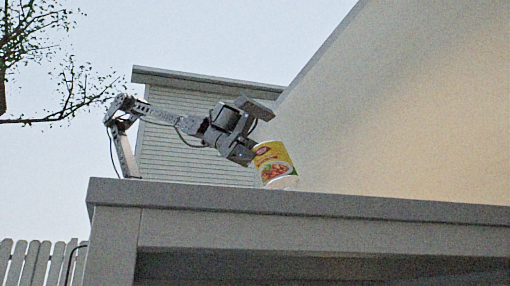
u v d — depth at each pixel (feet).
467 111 5.994
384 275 5.355
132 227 1.538
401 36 7.804
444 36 6.678
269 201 1.703
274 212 1.692
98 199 1.516
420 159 6.815
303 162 11.333
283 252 1.710
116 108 4.368
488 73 5.728
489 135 5.566
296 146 11.969
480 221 1.962
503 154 5.316
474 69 5.979
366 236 1.794
